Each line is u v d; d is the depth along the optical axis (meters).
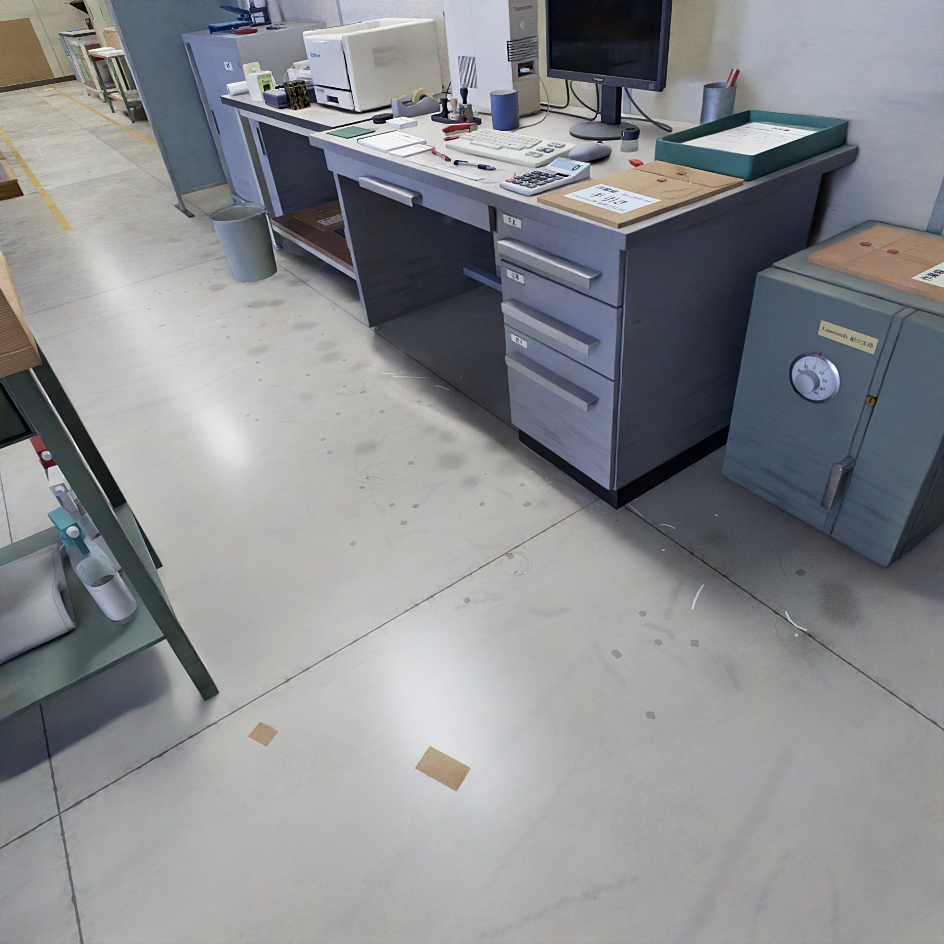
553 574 1.486
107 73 8.757
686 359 1.493
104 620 1.222
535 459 1.819
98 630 1.205
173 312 2.873
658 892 0.979
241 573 1.584
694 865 1.003
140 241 3.716
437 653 1.349
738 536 1.522
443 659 1.337
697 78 1.677
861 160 1.441
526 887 1.001
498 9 1.836
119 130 6.685
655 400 1.500
